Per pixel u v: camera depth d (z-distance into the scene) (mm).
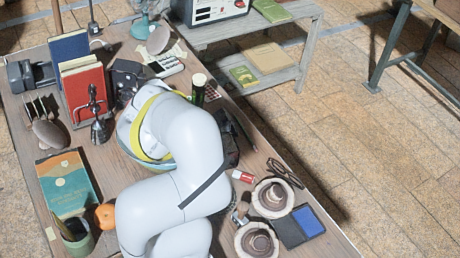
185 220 590
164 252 732
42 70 1385
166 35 1484
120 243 649
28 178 1100
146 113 675
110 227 1010
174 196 572
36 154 1159
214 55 2483
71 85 1136
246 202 1039
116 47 1531
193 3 1789
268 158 1257
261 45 2555
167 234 741
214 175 586
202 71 1492
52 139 1129
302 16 2098
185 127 567
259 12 2056
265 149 1280
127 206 558
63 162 1124
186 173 583
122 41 1560
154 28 1575
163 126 598
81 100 1194
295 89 2582
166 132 584
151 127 656
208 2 1831
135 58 1500
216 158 585
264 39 2602
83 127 1245
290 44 2946
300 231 1090
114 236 1023
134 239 579
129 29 1617
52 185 1069
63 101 1298
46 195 1046
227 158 604
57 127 1195
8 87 1327
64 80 1111
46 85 1343
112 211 1019
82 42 1252
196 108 592
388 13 3472
